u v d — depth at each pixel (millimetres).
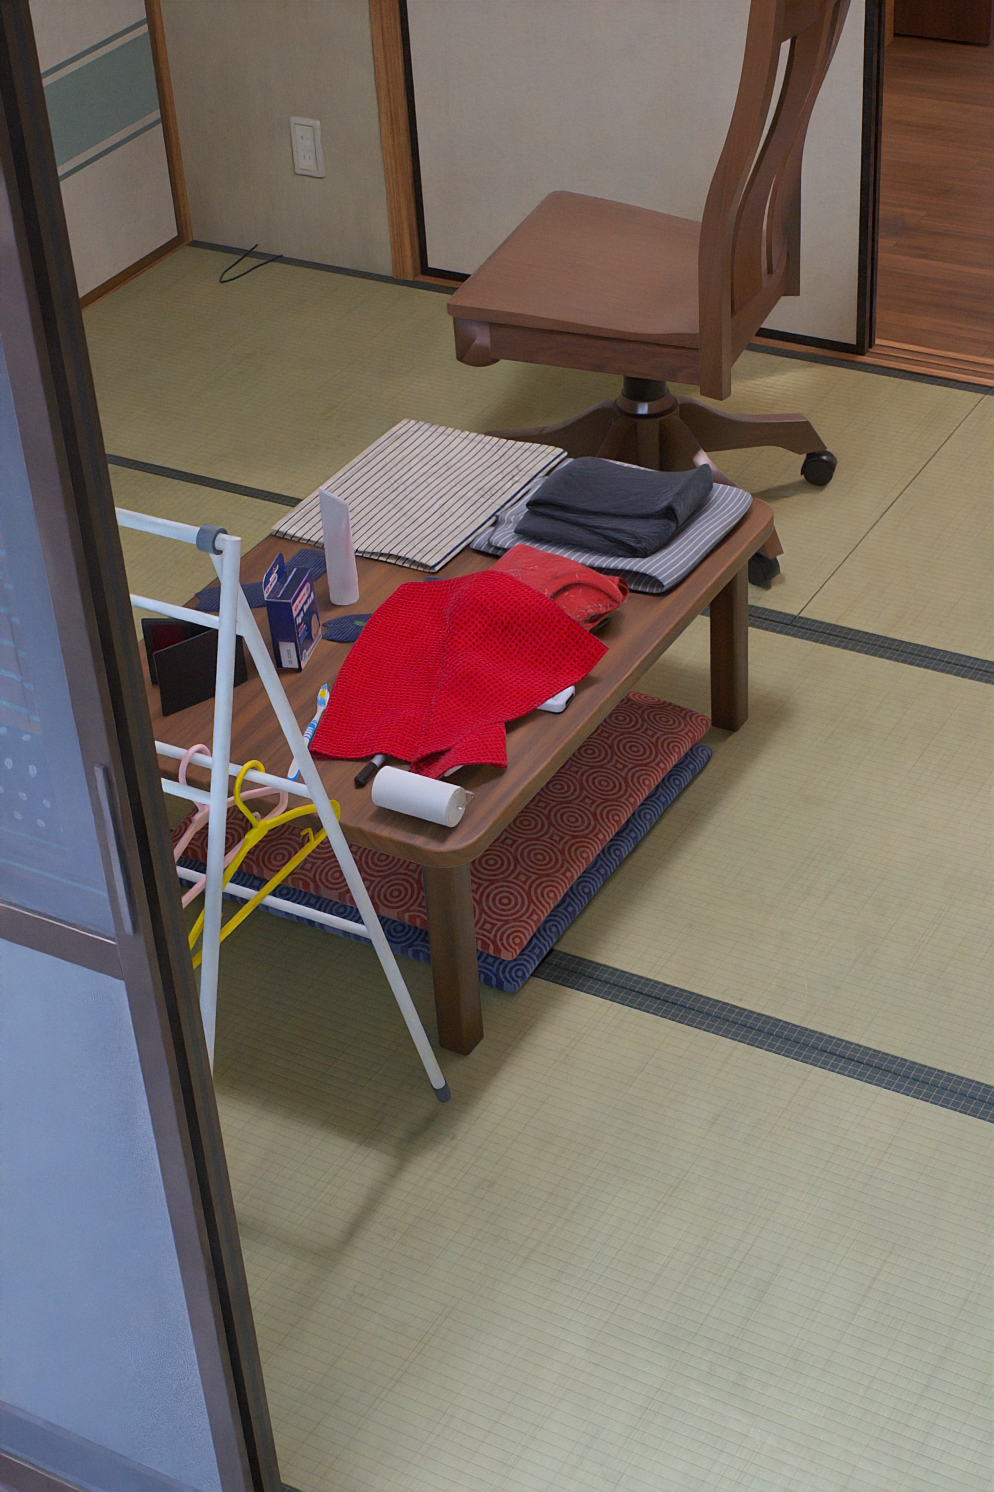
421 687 3115
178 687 3087
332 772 2979
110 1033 2033
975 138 5414
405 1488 2537
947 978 3137
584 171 4666
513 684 3073
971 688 3667
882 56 4286
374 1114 2994
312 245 5059
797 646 3789
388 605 3259
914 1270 2739
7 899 2004
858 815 3428
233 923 2631
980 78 5709
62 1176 2192
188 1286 2173
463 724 3032
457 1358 2674
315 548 3421
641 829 3380
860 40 4245
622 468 3447
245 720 3082
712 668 3566
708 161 4521
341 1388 2650
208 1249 2141
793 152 3868
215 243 5187
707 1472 2531
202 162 5087
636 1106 2979
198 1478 2360
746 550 3361
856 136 4346
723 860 3363
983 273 4845
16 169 1595
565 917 3231
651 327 3726
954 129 5464
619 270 3878
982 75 5724
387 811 2907
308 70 4829
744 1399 2605
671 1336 2682
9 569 1783
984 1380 2607
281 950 3261
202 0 4866
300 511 3484
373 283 4976
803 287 4563
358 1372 2666
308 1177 2913
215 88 4967
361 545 3400
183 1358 2254
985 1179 2846
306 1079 3053
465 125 4745
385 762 2989
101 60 4817
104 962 1974
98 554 1755
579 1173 2892
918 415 4379
